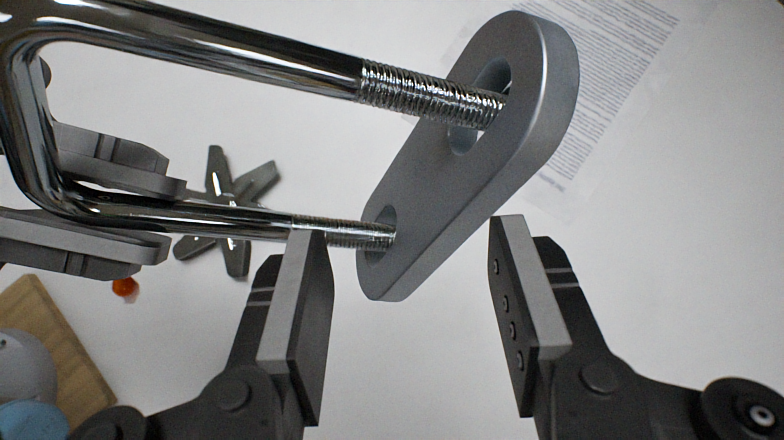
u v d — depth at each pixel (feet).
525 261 0.295
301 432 0.276
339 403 1.571
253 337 0.284
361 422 1.556
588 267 1.535
